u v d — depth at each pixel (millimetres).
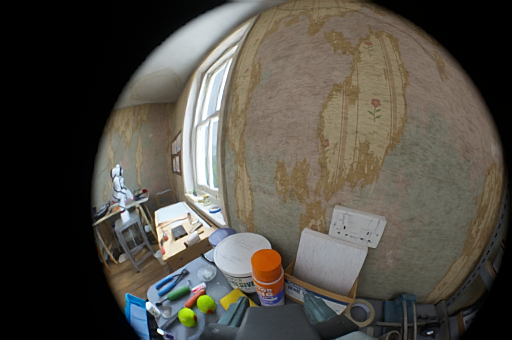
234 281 303
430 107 136
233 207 589
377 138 245
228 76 355
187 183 1036
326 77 239
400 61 113
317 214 381
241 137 437
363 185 296
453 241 175
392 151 237
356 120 254
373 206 297
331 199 347
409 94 156
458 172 140
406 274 283
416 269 262
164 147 1272
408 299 229
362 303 310
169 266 841
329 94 257
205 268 398
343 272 310
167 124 1140
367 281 362
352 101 239
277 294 257
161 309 119
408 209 251
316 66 233
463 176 130
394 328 178
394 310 247
